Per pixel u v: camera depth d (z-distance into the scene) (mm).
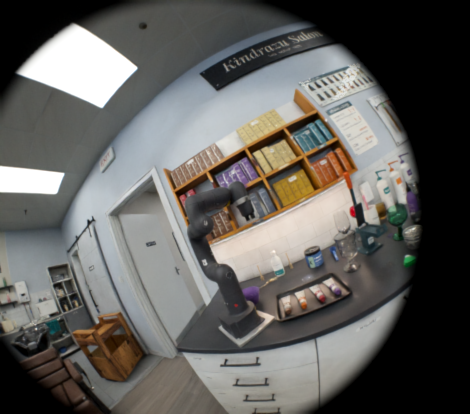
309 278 540
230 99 936
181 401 641
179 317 1779
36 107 635
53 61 395
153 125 1297
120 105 1209
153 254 1995
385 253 265
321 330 247
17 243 1770
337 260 498
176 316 1743
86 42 419
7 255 1473
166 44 730
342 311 249
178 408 563
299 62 609
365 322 182
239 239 968
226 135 979
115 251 1632
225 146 982
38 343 626
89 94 890
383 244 307
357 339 183
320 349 246
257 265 837
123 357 1167
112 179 1615
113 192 1605
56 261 2502
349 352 186
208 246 628
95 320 2310
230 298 461
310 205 745
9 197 1165
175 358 1314
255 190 908
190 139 1114
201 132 1067
